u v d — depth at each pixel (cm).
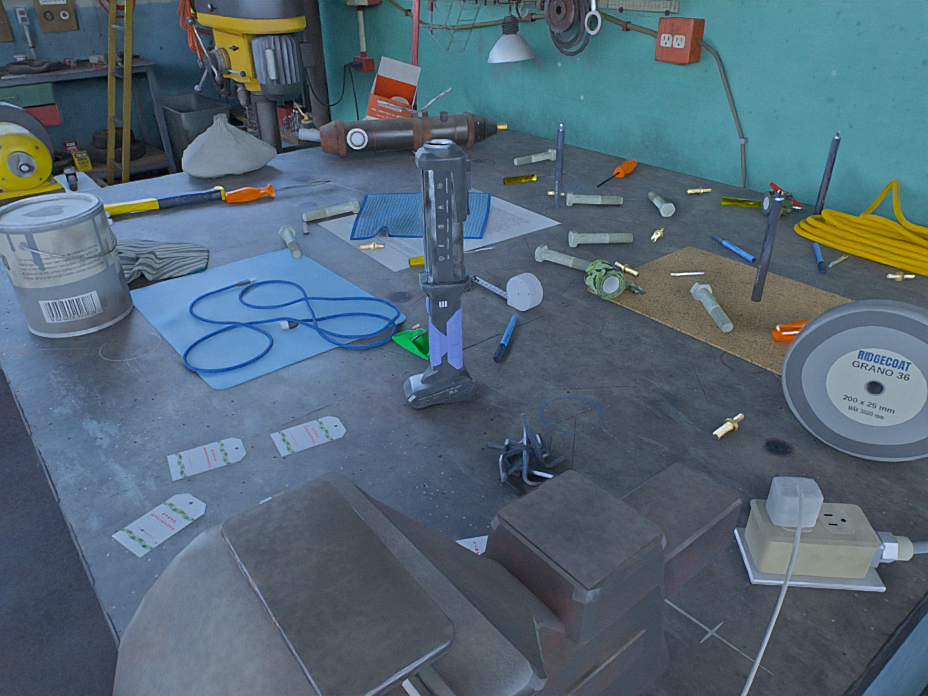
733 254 137.8
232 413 92.8
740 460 82.9
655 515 59.5
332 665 32.8
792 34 156.7
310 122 316.5
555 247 142.5
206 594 38.3
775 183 171.3
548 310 117.8
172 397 96.6
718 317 110.3
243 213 164.2
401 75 210.8
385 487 79.7
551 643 46.7
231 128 189.3
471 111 252.9
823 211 142.4
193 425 90.8
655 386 97.1
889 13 140.7
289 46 255.7
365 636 34.1
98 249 110.4
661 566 50.6
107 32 489.3
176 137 499.3
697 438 86.7
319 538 39.9
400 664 32.8
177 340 110.3
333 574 37.6
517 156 205.1
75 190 203.2
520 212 161.5
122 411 93.8
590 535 49.8
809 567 66.2
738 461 82.7
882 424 79.3
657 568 50.3
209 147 185.0
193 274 132.9
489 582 44.8
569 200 163.4
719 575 67.8
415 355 105.5
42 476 227.1
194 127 480.7
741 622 63.1
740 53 167.5
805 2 152.4
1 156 174.9
